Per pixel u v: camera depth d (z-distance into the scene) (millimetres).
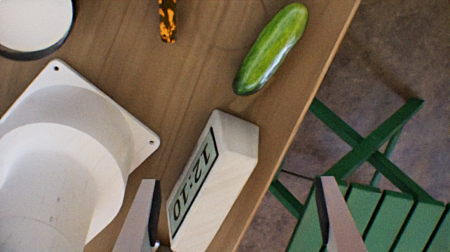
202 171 595
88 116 570
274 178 1426
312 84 609
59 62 592
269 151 646
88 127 557
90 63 599
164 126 632
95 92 607
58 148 550
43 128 546
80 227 506
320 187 278
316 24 580
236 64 600
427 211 1022
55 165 531
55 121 546
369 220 1048
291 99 617
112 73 604
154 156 649
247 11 574
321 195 273
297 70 602
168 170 657
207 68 602
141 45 590
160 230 696
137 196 273
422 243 1055
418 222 1033
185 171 644
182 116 627
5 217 469
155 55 595
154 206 269
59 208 493
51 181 513
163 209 682
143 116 627
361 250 236
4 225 462
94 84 610
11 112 615
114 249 240
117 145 579
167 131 635
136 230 251
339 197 269
